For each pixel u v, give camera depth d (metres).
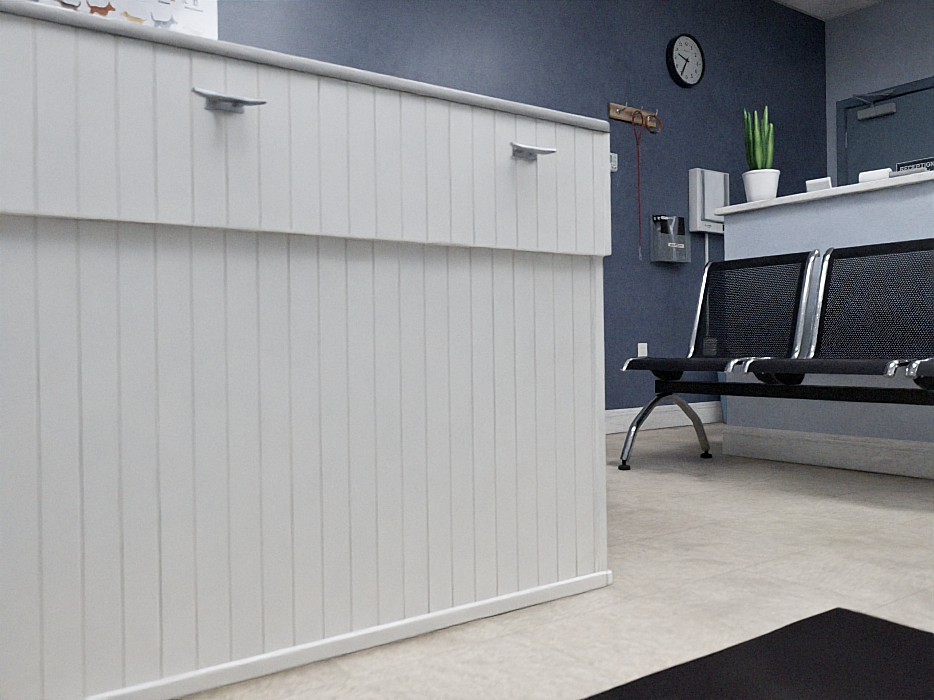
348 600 1.288
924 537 1.969
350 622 1.291
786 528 2.084
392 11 3.551
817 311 2.874
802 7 5.322
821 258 3.099
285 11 3.259
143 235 1.110
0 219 1.010
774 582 1.621
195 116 1.141
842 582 1.615
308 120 1.241
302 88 1.236
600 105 4.293
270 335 1.215
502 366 1.473
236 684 1.167
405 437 1.352
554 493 1.544
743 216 3.377
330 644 1.257
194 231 1.150
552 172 1.532
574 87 4.184
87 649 1.065
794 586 1.593
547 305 1.538
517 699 1.105
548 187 1.526
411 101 1.350
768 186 3.313
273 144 1.208
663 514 2.275
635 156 4.447
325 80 1.258
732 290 3.200
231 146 1.170
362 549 1.303
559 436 1.553
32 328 1.030
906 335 2.606
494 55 3.880
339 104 1.272
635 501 2.466
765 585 1.602
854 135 5.403
